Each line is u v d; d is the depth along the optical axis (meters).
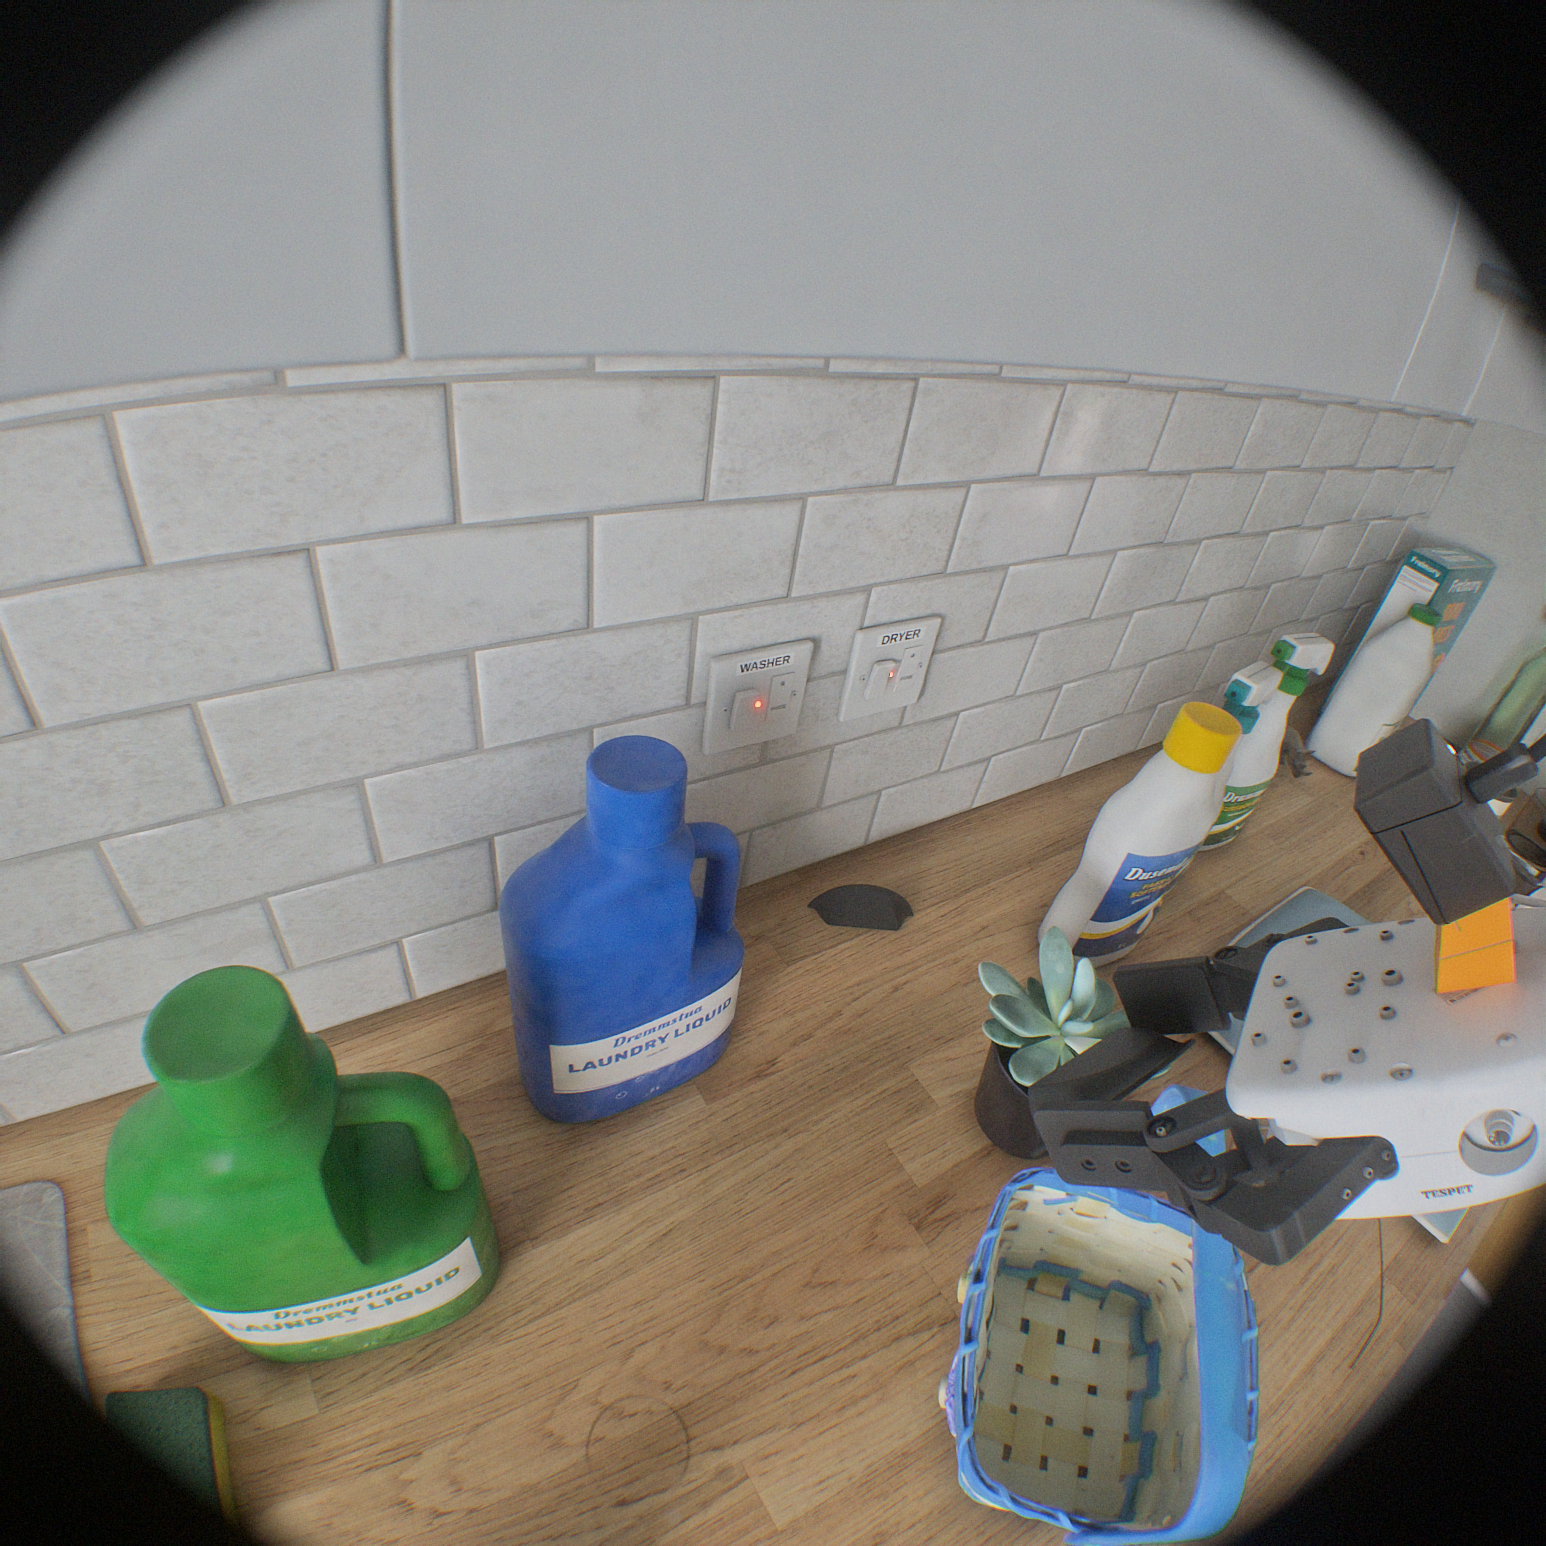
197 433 0.331
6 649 0.337
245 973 0.305
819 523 0.545
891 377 0.504
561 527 0.452
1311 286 0.153
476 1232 0.409
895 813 0.821
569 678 0.516
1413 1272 0.515
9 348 0.063
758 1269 0.499
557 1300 0.469
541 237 0.083
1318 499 0.900
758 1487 0.400
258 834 0.466
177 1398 0.361
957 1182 0.560
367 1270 0.359
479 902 0.595
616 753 0.447
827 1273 0.501
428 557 0.422
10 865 0.394
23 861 0.397
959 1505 0.399
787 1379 0.448
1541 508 0.993
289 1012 0.295
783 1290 0.490
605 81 0.076
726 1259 0.502
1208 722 0.594
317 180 0.069
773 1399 0.438
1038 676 0.804
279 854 0.482
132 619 0.361
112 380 0.070
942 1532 0.387
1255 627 1.011
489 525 0.431
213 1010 0.290
